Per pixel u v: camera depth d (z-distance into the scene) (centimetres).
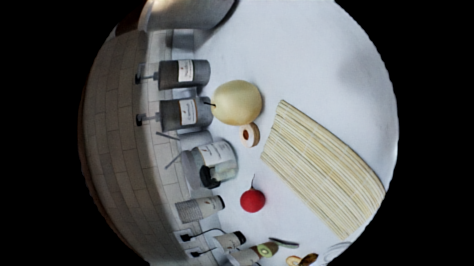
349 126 14.5
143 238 40.6
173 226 50.0
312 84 18.2
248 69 29.0
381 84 8.7
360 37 8.7
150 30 26.7
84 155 27.5
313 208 18.9
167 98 51.4
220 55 37.4
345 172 14.6
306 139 19.7
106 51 32.3
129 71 42.4
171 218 50.1
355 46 10.5
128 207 40.4
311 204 19.3
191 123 42.7
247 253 32.2
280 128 23.7
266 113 27.0
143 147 46.7
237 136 36.2
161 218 47.8
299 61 19.1
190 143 45.1
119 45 36.8
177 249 48.8
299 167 21.3
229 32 32.2
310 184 19.6
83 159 24.9
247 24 26.3
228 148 36.8
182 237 48.9
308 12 14.3
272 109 25.6
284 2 16.9
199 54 49.9
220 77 38.9
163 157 50.6
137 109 45.5
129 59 41.6
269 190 29.0
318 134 17.7
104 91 36.5
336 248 12.0
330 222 15.7
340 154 15.2
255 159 31.6
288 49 20.1
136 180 44.3
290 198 24.3
